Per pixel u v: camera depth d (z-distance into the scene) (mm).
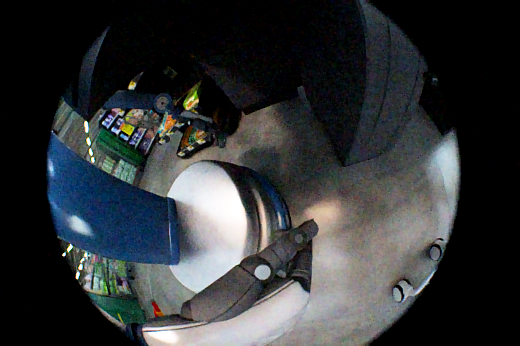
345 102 218
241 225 257
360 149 284
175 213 388
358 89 138
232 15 195
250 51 438
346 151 328
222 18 197
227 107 957
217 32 277
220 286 55
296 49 305
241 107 815
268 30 312
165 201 384
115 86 101
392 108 120
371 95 120
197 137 937
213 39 340
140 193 291
